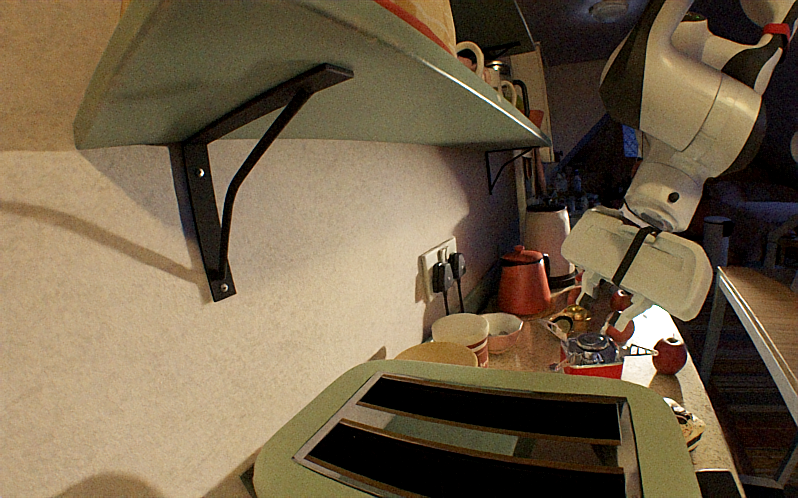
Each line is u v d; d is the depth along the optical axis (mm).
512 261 756
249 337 279
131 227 188
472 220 832
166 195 211
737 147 209
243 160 272
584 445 149
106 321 170
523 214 1155
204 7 70
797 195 2769
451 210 706
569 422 192
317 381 355
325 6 91
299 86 152
